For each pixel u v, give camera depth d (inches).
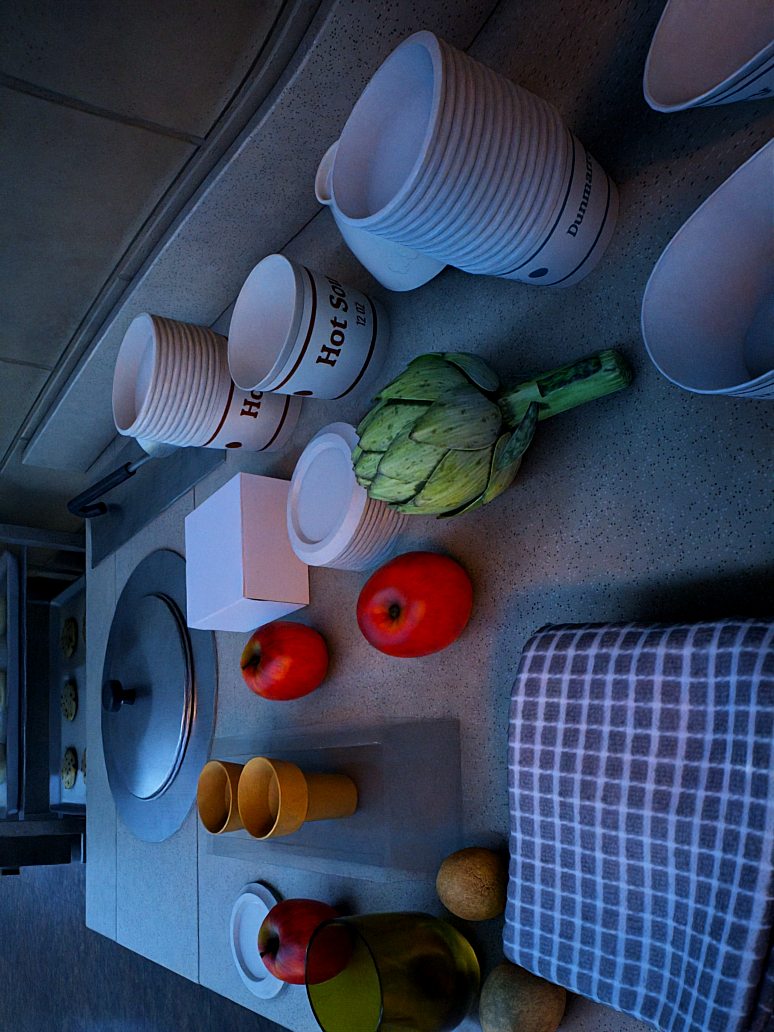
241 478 24.90
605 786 12.81
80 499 41.65
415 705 20.92
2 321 33.07
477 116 12.68
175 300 30.57
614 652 12.82
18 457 47.22
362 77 19.31
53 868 180.85
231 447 26.98
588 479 16.09
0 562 54.85
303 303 20.47
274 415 25.96
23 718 51.47
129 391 27.04
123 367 26.71
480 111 12.65
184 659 33.31
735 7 12.58
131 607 39.93
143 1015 129.55
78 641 61.85
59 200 25.45
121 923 40.72
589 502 16.09
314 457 22.69
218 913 30.91
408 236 14.52
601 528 15.83
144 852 38.06
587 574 16.18
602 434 15.70
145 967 129.18
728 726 10.82
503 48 17.89
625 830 12.50
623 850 12.60
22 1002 204.72
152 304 30.84
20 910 208.97
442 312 20.03
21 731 51.91
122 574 41.63
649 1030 14.44
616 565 15.52
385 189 14.80
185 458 34.24
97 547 45.03
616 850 12.70
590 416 15.96
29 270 29.54
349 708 23.51
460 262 15.24
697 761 11.38
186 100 20.90
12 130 21.90
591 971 13.28
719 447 13.23
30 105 20.96
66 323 33.39
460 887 17.40
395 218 13.82
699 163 13.71
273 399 25.65
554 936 14.04
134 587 39.59
